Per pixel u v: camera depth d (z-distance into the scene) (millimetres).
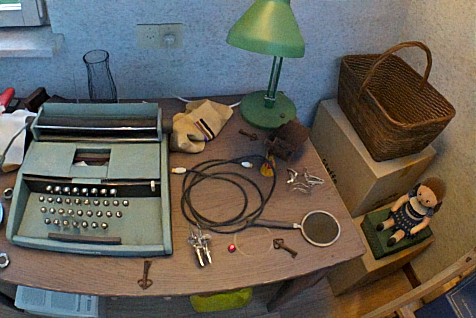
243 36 422
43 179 446
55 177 479
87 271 350
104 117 601
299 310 726
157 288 344
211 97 850
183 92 998
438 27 848
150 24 860
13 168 512
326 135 993
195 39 913
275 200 526
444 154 772
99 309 644
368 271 622
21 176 439
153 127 561
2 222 391
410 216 650
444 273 326
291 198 530
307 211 497
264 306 753
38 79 886
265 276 372
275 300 667
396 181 757
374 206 815
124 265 375
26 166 456
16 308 552
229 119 763
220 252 417
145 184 477
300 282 510
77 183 449
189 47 922
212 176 574
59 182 449
